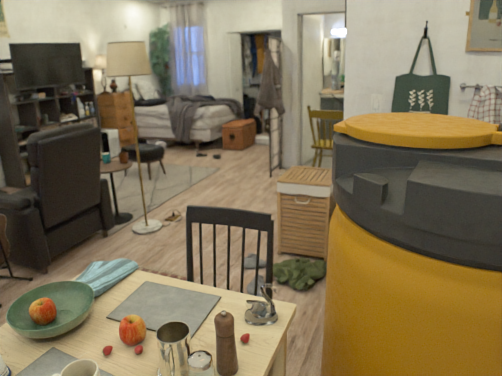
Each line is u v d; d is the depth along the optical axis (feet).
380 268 3.397
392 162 3.630
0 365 2.815
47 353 3.140
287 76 16.026
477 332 2.903
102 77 20.254
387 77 7.338
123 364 3.053
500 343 2.860
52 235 9.009
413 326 3.207
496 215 2.608
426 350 3.180
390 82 7.345
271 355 3.128
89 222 10.153
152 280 4.299
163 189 14.898
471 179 2.909
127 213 12.484
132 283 4.244
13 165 15.336
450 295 2.962
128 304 3.830
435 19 6.705
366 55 7.361
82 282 3.851
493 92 6.472
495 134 3.547
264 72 14.315
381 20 7.061
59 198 8.824
